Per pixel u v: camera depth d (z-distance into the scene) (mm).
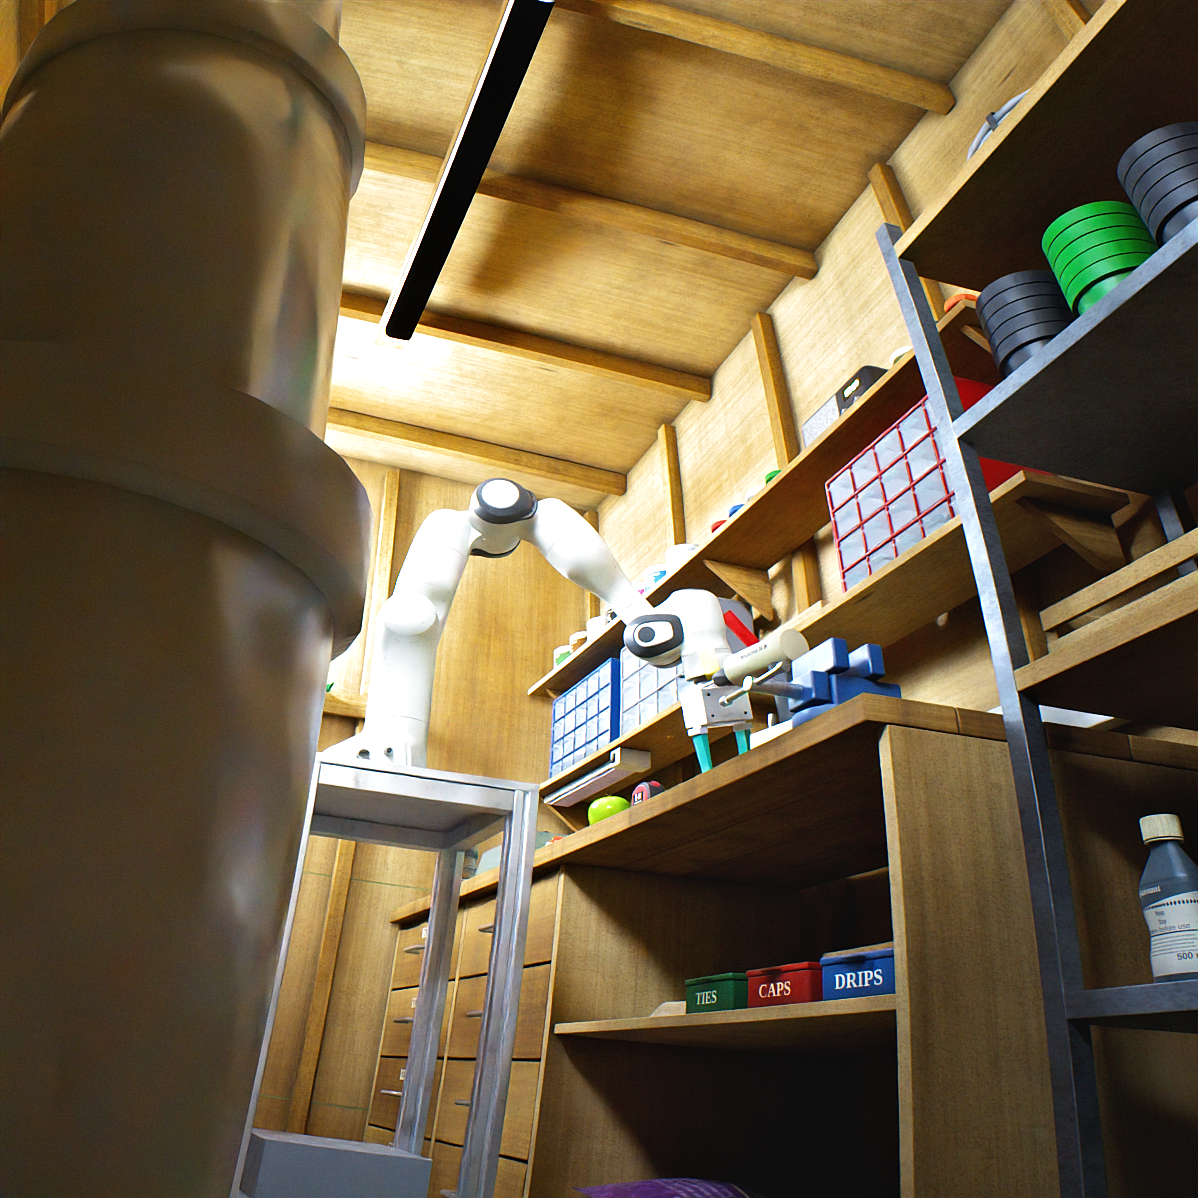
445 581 1976
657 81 2154
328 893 2976
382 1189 1341
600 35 2101
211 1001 203
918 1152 846
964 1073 885
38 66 383
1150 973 927
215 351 282
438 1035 1707
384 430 3528
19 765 206
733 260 2528
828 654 1264
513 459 3473
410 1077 1671
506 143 2444
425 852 3038
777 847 1631
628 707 2593
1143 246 1039
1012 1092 871
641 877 1909
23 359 253
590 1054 1727
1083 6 1496
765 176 2273
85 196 308
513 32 1929
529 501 1982
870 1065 1559
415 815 1847
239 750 227
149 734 216
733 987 1291
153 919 200
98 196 307
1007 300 1230
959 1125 857
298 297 312
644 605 1934
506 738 3233
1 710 212
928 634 1753
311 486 258
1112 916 966
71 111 338
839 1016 1058
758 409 2606
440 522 2042
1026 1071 881
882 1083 1514
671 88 2157
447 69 2307
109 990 190
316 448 264
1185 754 1070
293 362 300
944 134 1904
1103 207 1088
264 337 294
